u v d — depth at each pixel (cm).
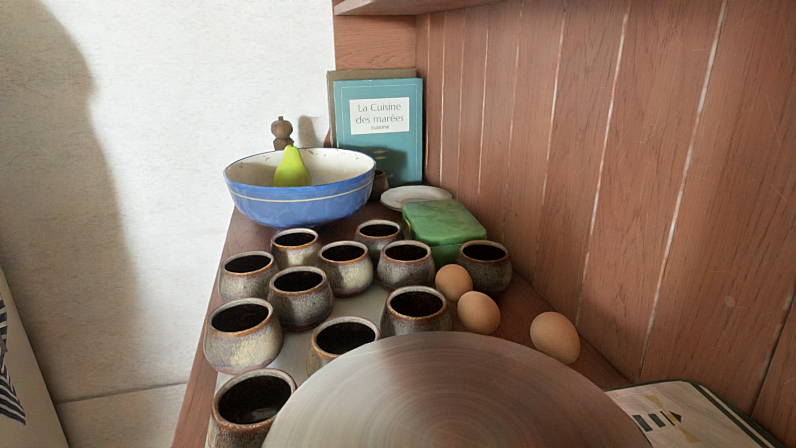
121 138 104.9
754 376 32.0
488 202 73.3
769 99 29.2
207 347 44.8
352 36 100.4
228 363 43.9
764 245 30.4
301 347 50.3
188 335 126.5
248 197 70.4
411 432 16.5
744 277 32.0
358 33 100.5
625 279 43.8
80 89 99.5
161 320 123.1
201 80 104.3
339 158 90.6
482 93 71.4
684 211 36.4
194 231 116.4
